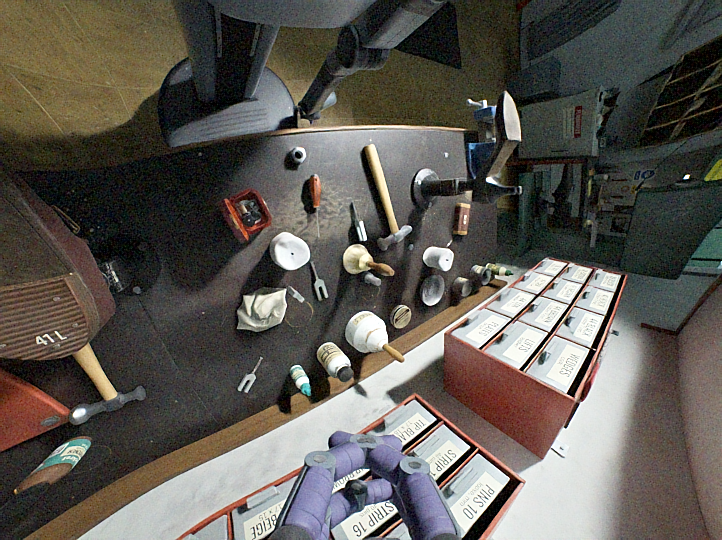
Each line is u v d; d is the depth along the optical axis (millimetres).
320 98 724
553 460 366
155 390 439
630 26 1602
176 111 736
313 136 499
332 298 636
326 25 290
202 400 505
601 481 319
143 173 346
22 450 342
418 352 760
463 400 540
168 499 395
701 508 290
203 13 384
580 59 1824
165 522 361
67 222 195
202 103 764
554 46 1930
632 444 354
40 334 168
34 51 678
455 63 1703
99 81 742
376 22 366
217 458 486
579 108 1707
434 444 326
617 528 279
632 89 1657
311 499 100
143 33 768
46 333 169
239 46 503
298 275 568
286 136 468
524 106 2109
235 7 224
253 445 520
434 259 752
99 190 315
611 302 533
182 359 462
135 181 342
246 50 529
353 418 569
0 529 363
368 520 240
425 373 671
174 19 800
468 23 1672
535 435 375
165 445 471
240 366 541
